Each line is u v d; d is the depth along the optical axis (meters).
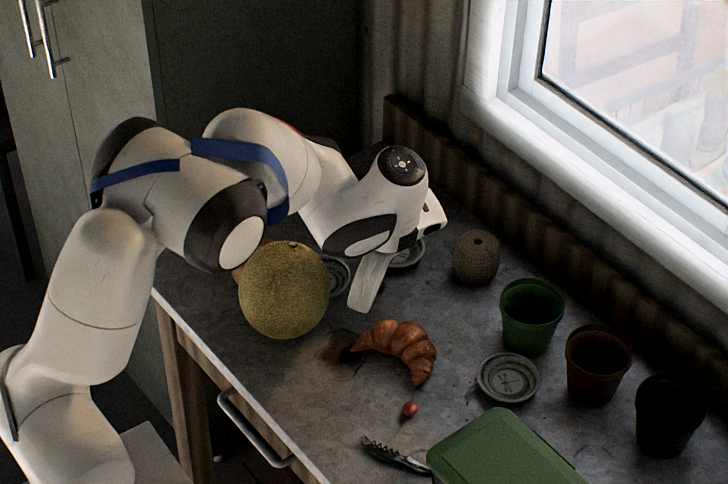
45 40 2.262
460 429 1.747
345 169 1.768
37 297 3.244
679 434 1.773
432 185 2.246
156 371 2.761
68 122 2.494
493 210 2.135
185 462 2.450
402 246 1.856
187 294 2.053
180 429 2.377
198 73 2.101
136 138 1.405
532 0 1.924
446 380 1.931
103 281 1.343
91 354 1.384
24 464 1.450
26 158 2.856
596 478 1.806
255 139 1.431
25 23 2.311
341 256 1.757
